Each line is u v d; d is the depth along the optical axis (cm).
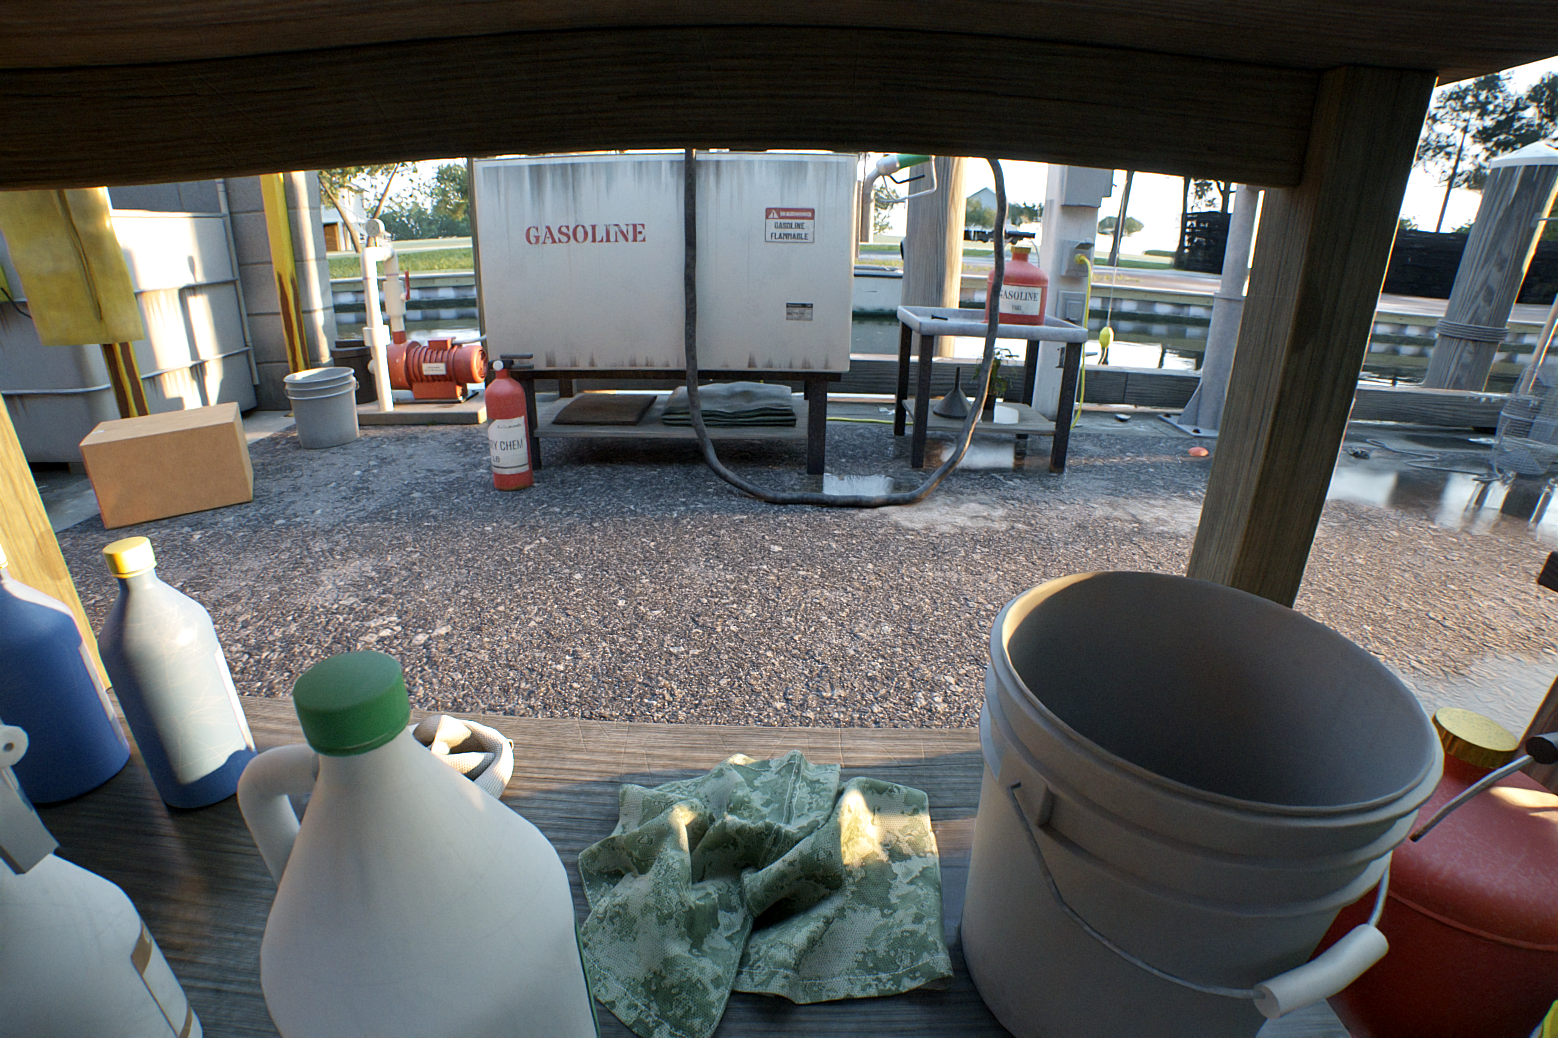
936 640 126.9
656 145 46.9
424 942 25.8
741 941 46.6
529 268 184.9
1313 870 27.2
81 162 46.7
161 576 142.2
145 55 42.6
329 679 26.0
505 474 191.8
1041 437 253.5
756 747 67.1
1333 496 203.3
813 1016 42.4
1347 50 39.0
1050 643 47.6
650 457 222.9
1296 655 41.9
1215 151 45.8
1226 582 56.9
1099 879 32.5
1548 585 61.9
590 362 194.4
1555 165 262.0
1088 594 47.4
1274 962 31.2
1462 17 32.7
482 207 178.8
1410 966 53.1
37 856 28.0
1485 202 280.8
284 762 27.6
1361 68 41.4
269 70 44.5
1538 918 47.8
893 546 164.0
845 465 218.2
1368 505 196.6
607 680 114.2
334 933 25.1
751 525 174.1
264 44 42.1
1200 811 27.5
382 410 258.9
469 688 110.7
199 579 141.5
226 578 142.3
